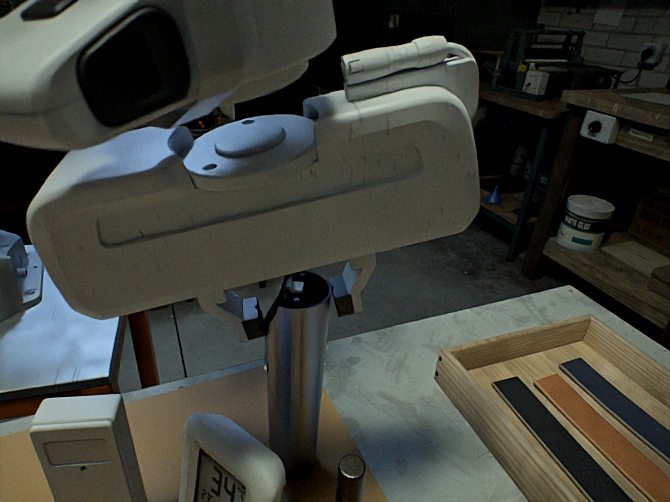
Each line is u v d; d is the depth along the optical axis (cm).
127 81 11.6
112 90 11.3
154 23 11.6
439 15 256.9
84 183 17.2
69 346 62.2
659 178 220.1
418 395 38.1
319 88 513.6
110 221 19.3
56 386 56.6
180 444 33.1
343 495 21.3
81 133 11.0
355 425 35.2
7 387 55.4
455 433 35.0
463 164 20.3
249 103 530.9
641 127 159.6
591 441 33.6
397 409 36.7
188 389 37.5
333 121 18.3
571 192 248.9
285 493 30.2
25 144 11.7
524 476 30.5
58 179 17.9
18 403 56.5
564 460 32.0
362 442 33.9
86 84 10.7
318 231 21.0
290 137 19.5
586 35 243.2
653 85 216.3
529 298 51.5
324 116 18.5
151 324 176.6
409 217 21.4
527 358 41.6
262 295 196.1
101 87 11.0
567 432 34.1
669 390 36.8
